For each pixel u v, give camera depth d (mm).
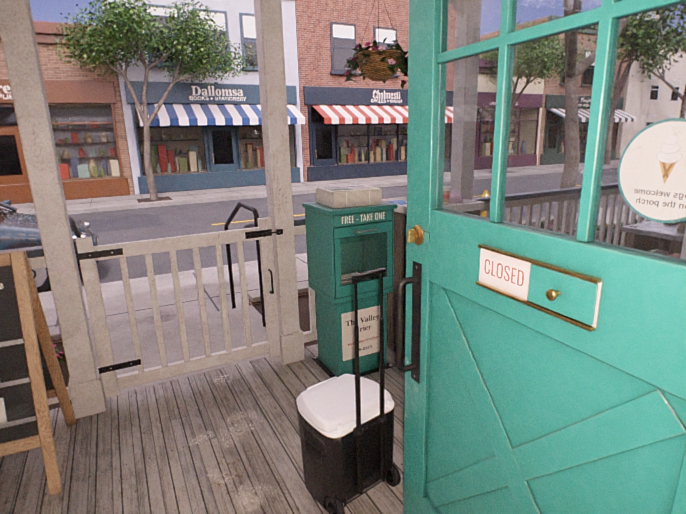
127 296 2319
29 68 1917
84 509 1729
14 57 1885
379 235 2668
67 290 2177
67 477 1899
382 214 2477
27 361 1773
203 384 2618
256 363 2851
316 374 2699
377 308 2642
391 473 1801
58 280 2149
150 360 2931
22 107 1936
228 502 1752
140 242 2288
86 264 2191
